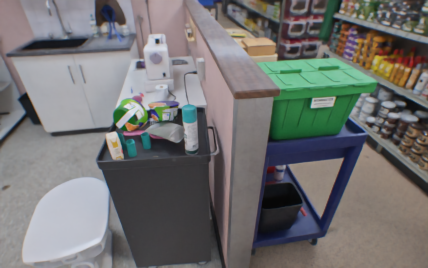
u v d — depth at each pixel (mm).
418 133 1899
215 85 1070
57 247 1064
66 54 2053
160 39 1605
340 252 1487
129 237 1166
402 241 1546
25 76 2117
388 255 1472
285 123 994
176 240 1212
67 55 2077
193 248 1264
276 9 4413
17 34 2398
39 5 2288
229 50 979
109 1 2051
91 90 2278
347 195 1854
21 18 2331
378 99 2349
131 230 1137
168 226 1144
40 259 1025
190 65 2001
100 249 1175
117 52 2128
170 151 981
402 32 1933
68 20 2340
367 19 2264
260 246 1378
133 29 2527
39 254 1042
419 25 1805
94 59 2129
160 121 1110
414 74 1911
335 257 1462
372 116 2401
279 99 891
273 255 1475
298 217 1527
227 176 993
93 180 1399
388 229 1615
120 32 2523
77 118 2410
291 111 958
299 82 908
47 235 1110
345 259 1452
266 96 682
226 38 1140
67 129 2459
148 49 1432
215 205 1530
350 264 1428
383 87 2301
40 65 2087
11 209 1768
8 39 2410
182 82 1712
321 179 1994
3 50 2457
